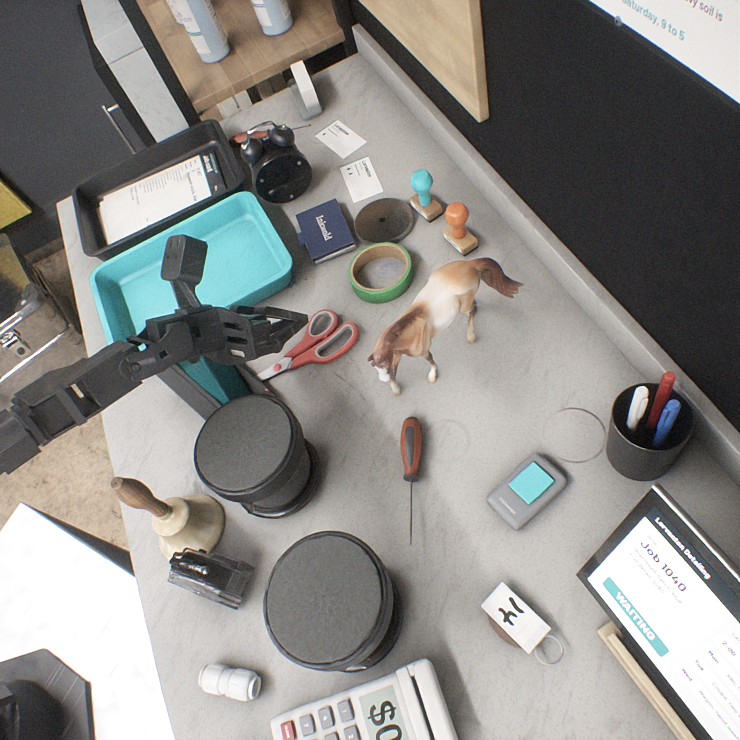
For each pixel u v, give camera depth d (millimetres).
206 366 771
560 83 587
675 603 488
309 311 853
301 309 858
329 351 810
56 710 741
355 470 714
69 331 1972
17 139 2083
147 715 731
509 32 629
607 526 622
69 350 2018
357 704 563
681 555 469
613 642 549
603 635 566
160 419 815
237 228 967
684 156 474
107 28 1561
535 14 567
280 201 967
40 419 548
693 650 484
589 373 711
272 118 1097
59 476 1909
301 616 527
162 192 1047
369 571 533
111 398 579
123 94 1672
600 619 581
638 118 504
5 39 1837
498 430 700
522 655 580
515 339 756
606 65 508
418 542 655
